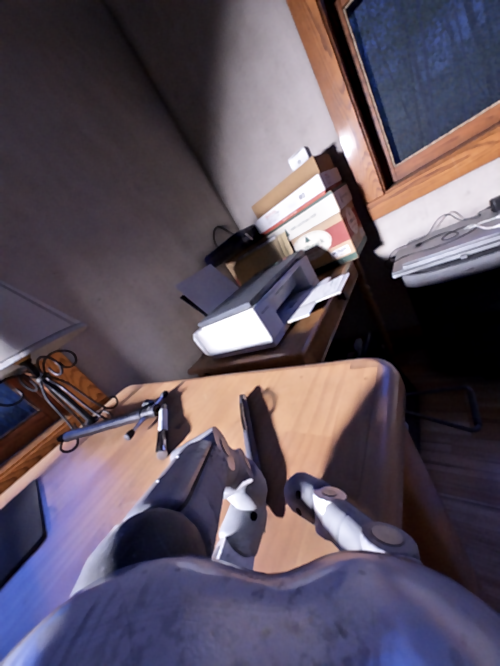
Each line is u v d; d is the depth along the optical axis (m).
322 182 0.760
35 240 0.655
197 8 0.865
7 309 0.385
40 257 0.656
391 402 0.163
